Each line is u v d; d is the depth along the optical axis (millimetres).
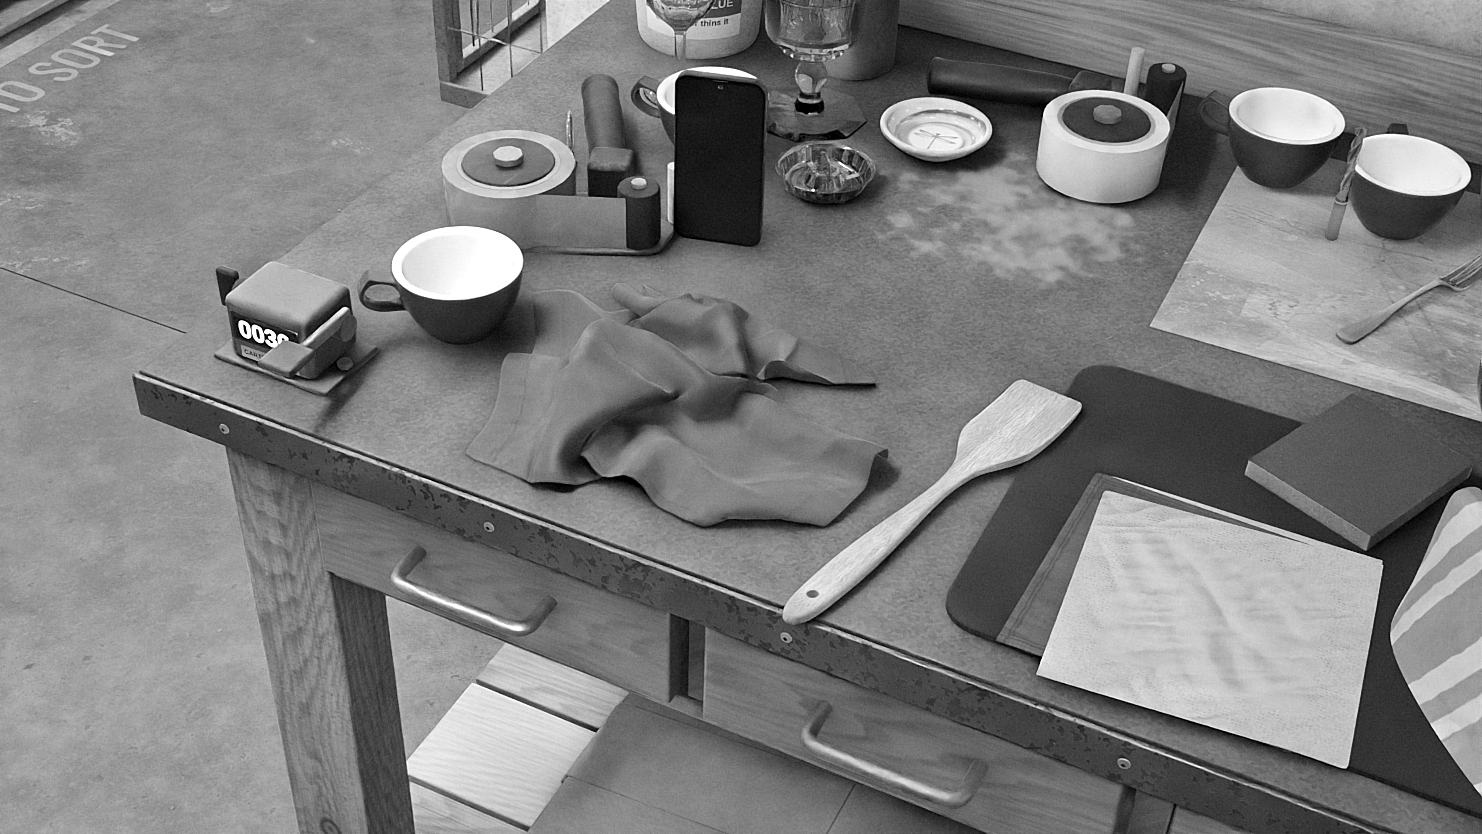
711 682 1253
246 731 2161
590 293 1396
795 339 1330
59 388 2661
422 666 2251
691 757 1815
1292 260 1459
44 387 2662
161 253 2943
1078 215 1505
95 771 2108
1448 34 1570
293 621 1469
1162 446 1264
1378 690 1089
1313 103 1553
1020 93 1597
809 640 1134
